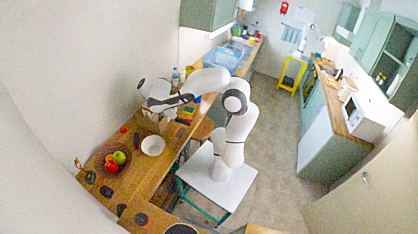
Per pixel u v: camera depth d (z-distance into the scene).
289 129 2.600
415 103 0.810
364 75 1.829
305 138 2.116
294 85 3.457
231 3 1.452
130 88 1.042
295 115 2.903
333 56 3.036
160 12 1.031
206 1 1.130
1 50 0.193
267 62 3.736
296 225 1.416
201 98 1.431
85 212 0.202
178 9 1.216
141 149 0.954
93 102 0.754
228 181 1.064
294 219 1.474
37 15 0.298
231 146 0.791
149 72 1.194
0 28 0.161
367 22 1.477
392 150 0.682
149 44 1.070
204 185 1.016
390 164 0.684
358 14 1.986
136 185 0.770
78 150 0.699
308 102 2.564
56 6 0.362
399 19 0.849
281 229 1.383
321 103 2.011
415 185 0.467
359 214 0.849
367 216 0.773
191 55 1.778
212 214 1.465
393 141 0.681
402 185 0.563
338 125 1.441
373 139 1.250
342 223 0.988
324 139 1.546
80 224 0.123
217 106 1.703
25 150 0.142
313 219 1.336
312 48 3.150
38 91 0.407
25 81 0.333
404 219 0.464
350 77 2.252
